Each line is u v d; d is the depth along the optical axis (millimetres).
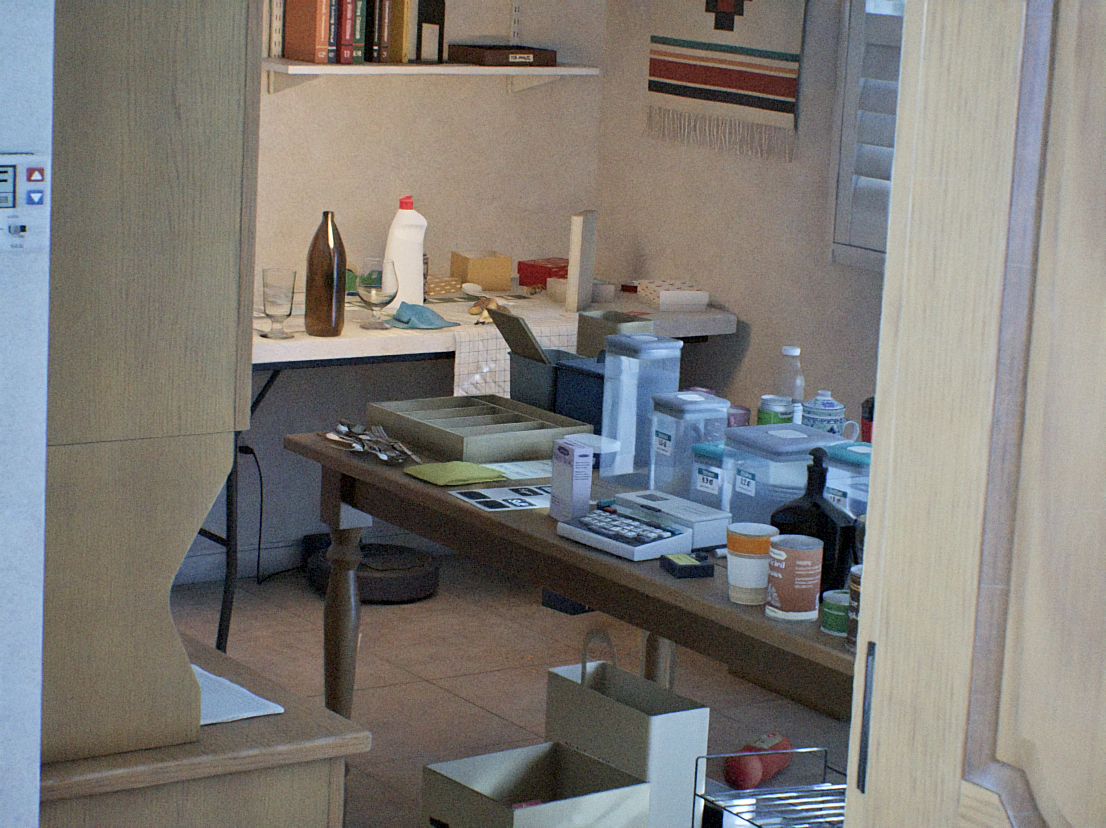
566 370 5197
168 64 2929
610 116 7402
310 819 3171
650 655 5600
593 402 5140
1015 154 967
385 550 7057
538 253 7406
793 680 4076
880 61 6461
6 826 2816
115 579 3005
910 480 1021
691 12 7053
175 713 3078
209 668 3385
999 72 969
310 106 6932
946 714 1013
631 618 4399
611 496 4763
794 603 4006
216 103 2970
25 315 2725
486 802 4756
